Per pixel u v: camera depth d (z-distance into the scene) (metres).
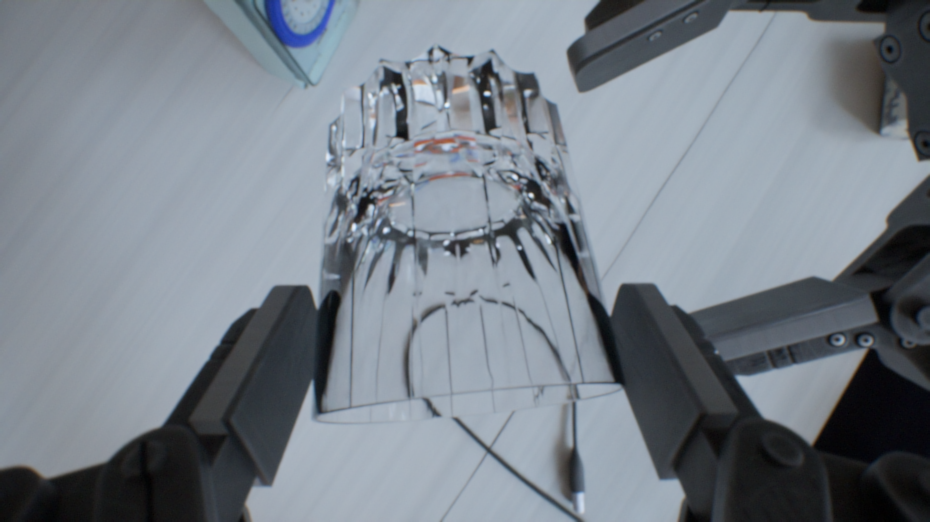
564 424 0.288
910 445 0.270
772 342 0.086
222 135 0.295
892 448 0.277
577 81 0.098
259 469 0.069
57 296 0.284
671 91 0.306
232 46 0.299
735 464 0.054
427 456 0.284
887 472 0.053
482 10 0.306
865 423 0.299
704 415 0.062
